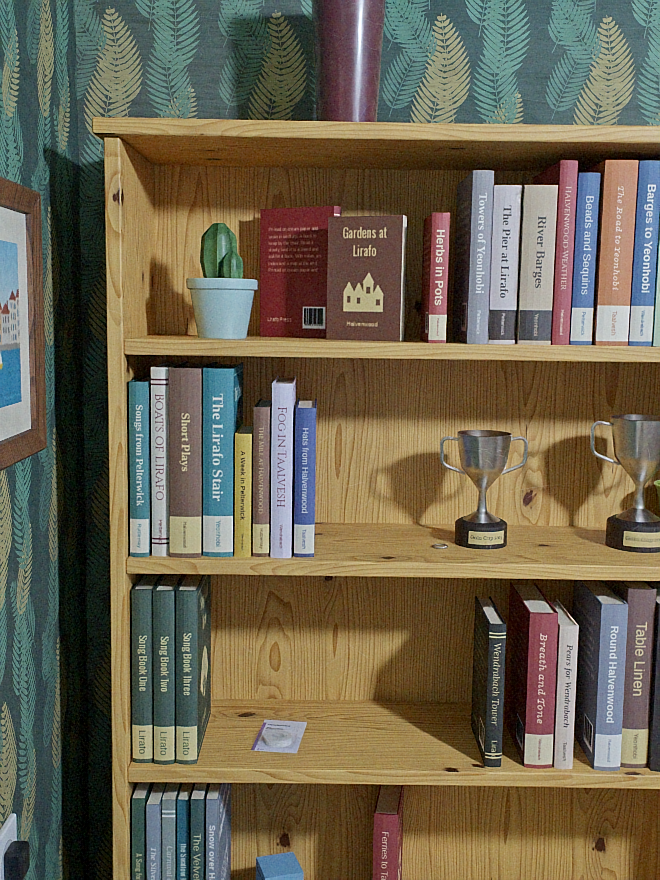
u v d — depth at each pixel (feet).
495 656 4.812
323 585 5.606
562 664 4.816
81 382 5.435
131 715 4.897
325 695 5.689
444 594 5.617
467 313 4.604
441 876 5.834
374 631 5.642
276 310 5.196
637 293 4.586
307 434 4.684
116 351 4.544
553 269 4.569
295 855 5.811
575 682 4.835
